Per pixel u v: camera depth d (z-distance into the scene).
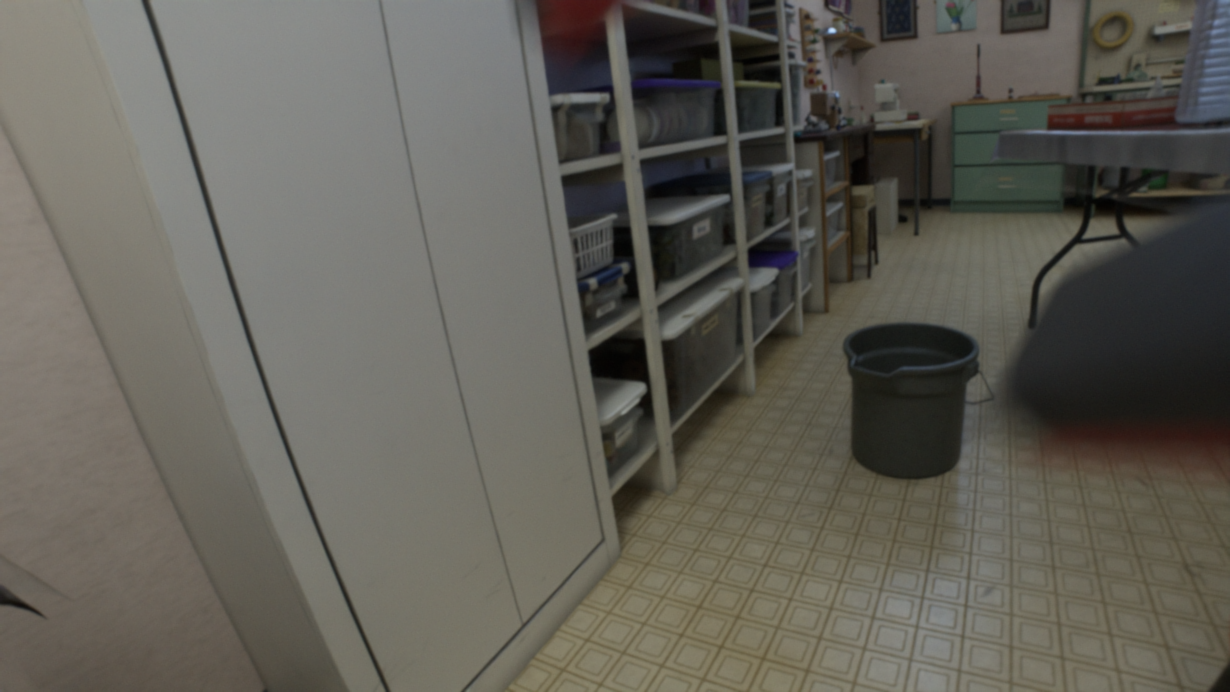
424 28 0.752
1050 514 1.219
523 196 0.956
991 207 4.518
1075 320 0.054
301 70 0.614
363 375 0.723
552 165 1.009
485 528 0.931
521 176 0.947
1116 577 1.025
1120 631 0.917
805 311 2.725
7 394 0.649
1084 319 0.053
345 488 0.707
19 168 0.644
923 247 3.653
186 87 0.517
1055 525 1.184
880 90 4.148
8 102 0.593
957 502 1.312
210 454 0.648
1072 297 0.057
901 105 4.901
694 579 1.205
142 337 0.634
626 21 1.378
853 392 1.493
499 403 0.943
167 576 0.807
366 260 0.714
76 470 0.708
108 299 0.650
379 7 0.689
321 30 0.628
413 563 0.806
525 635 1.028
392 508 0.772
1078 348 0.050
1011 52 4.362
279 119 0.599
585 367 1.138
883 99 4.161
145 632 0.784
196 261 0.539
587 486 1.174
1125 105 1.712
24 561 0.670
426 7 0.751
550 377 1.052
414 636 0.811
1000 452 1.471
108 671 0.748
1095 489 1.270
